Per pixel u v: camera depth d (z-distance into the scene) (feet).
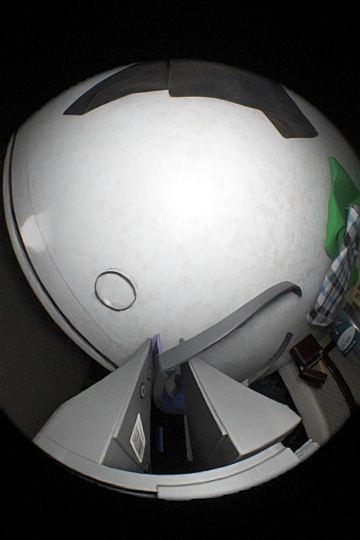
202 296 0.267
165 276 0.243
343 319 0.338
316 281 0.276
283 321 0.338
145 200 0.182
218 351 0.369
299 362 0.369
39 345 1.483
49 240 0.189
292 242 0.220
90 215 0.182
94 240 0.203
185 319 0.294
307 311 0.337
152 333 0.311
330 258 0.240
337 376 0.260
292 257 0.236
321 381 0.209
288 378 0.586
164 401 0.251
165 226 0.203
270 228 0.207
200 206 0.190
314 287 0.287
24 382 0.648
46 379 1.206
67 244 0.199
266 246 0.224
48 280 0.233
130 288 0.251
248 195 0.180
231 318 0.199
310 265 0.248
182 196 0.182
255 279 0.257
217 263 0.236
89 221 0.187
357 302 0.292
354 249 0.185
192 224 0.204
